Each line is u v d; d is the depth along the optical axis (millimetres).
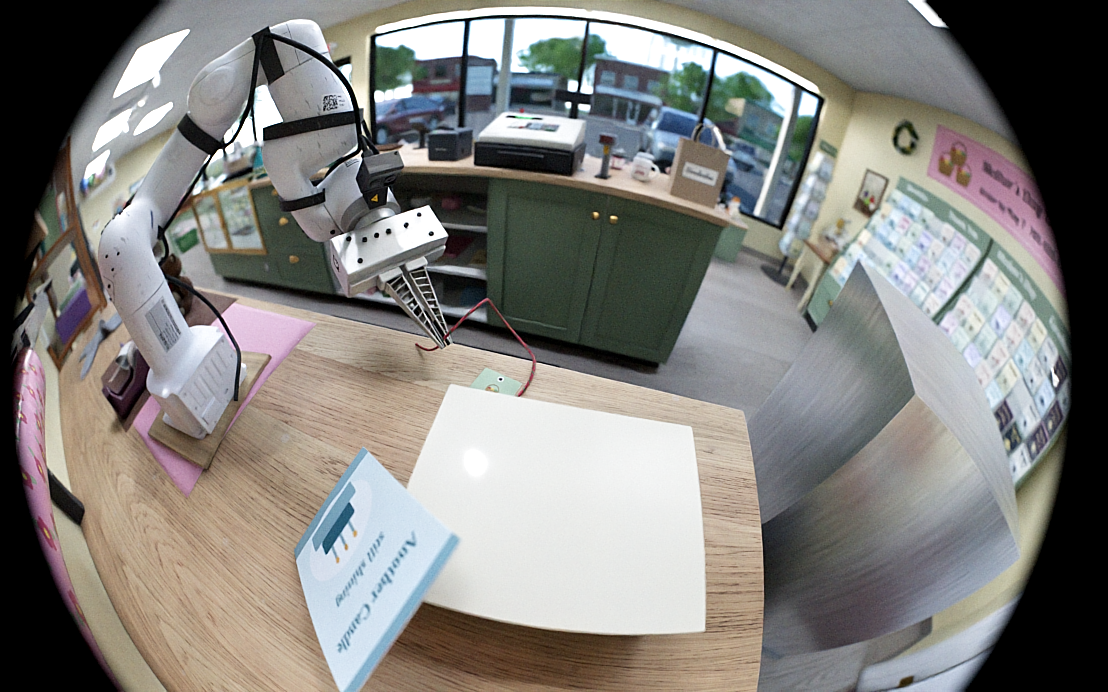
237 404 299
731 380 1782
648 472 220
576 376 403
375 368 379
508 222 1328
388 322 1838
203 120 127
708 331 2101
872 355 394
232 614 148
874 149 1505
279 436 292
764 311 2447
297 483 261
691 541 184
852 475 332
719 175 1032
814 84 1648
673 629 144
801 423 623
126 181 1936
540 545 179
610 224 1231
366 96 2844
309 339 402
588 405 373
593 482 212
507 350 1764
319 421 316
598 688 173
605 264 1362
